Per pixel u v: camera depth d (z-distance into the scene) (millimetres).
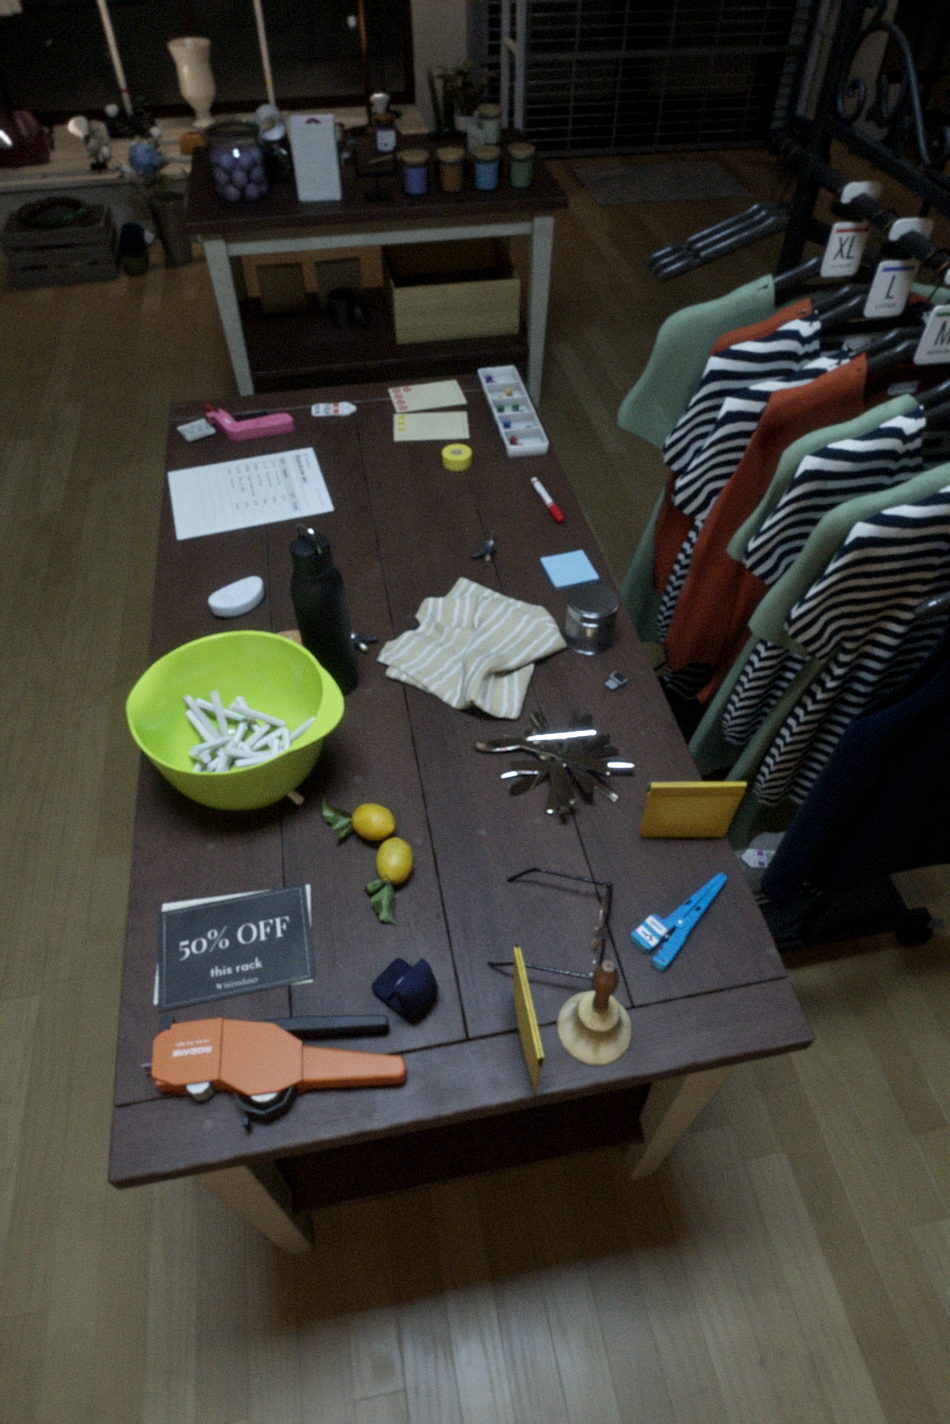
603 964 836
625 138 5390
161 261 4234
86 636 2498
